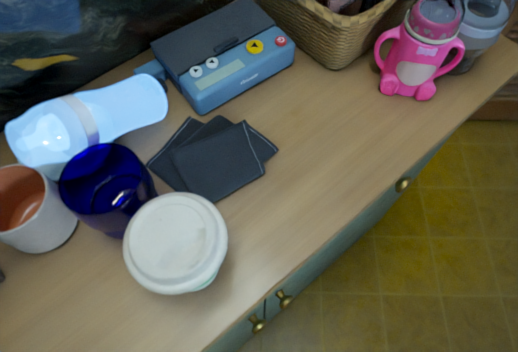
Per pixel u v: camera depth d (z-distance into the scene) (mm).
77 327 400
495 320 1218
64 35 482
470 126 1565
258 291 417
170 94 544
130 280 423
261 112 529
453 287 1266
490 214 1386
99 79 557
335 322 1217
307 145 504
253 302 412
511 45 586
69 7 461
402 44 482
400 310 1233
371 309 1235
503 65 567
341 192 472
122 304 411
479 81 553
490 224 1368
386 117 524
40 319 404
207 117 525
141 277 324
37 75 496
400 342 1189
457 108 531
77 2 463
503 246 1330
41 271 428
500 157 1496
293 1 510
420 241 1340
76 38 496
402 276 1284
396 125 518
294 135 511
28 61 475
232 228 451
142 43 574
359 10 535
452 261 1307
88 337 396
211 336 396
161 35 587
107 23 511
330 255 921
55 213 401
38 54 477
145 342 394
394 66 514
